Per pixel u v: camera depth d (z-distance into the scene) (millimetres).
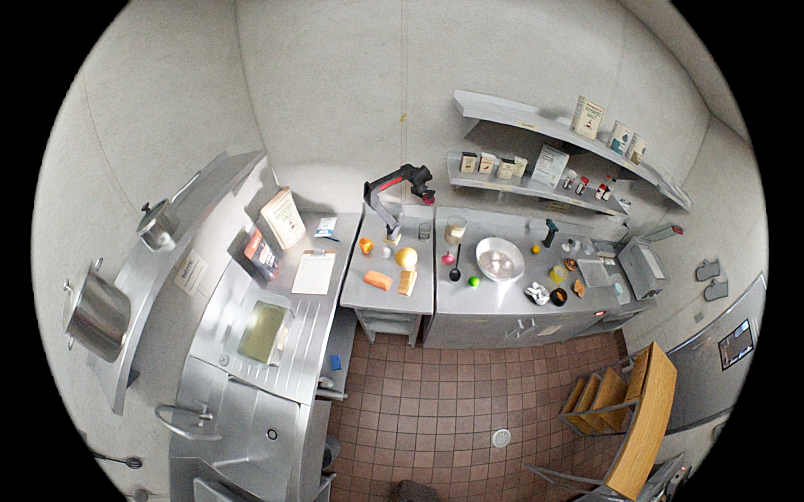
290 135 1054
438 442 1185
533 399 1327
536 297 1011
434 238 1440
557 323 1119
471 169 987
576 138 620
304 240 1333
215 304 809
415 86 826
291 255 1249
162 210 371
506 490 790
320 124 1007
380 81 816
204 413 522
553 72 605
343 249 1280
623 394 789
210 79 498
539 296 1001
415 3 479
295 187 1365
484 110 660
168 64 228
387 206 1427
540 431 1111
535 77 661
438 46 650
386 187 999
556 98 709
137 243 359
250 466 557
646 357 617
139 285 296
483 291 1085
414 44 654
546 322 1101
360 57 716
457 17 514
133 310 243
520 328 1027
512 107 818
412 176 1025
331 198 1428
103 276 154
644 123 537
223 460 446
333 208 1500
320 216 1488
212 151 696
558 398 1278
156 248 379
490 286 1104
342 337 1576
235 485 333
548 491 654
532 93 733
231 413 659
